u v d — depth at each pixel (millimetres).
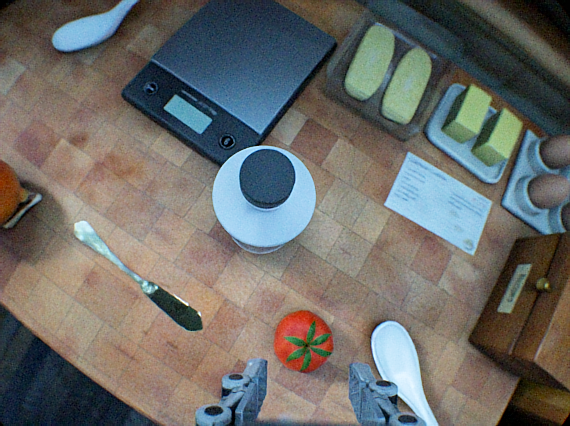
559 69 261
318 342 271
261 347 306
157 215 319
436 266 338
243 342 305
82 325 293
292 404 299
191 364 297
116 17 326
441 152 363
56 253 302
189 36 333
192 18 337
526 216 349
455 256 342
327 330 280
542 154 344
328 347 275
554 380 237
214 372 298
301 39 345
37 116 325
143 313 301
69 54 341
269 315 312
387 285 329
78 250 305
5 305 287
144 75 325
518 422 779
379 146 356
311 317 282
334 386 306
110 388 285
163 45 328
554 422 280
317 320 283
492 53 354
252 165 156
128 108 336
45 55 339
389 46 368
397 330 309
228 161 197
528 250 321
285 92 331
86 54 343
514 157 373
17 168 312
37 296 292
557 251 279
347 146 352
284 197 155
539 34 250
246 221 182
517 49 327
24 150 317
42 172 315
